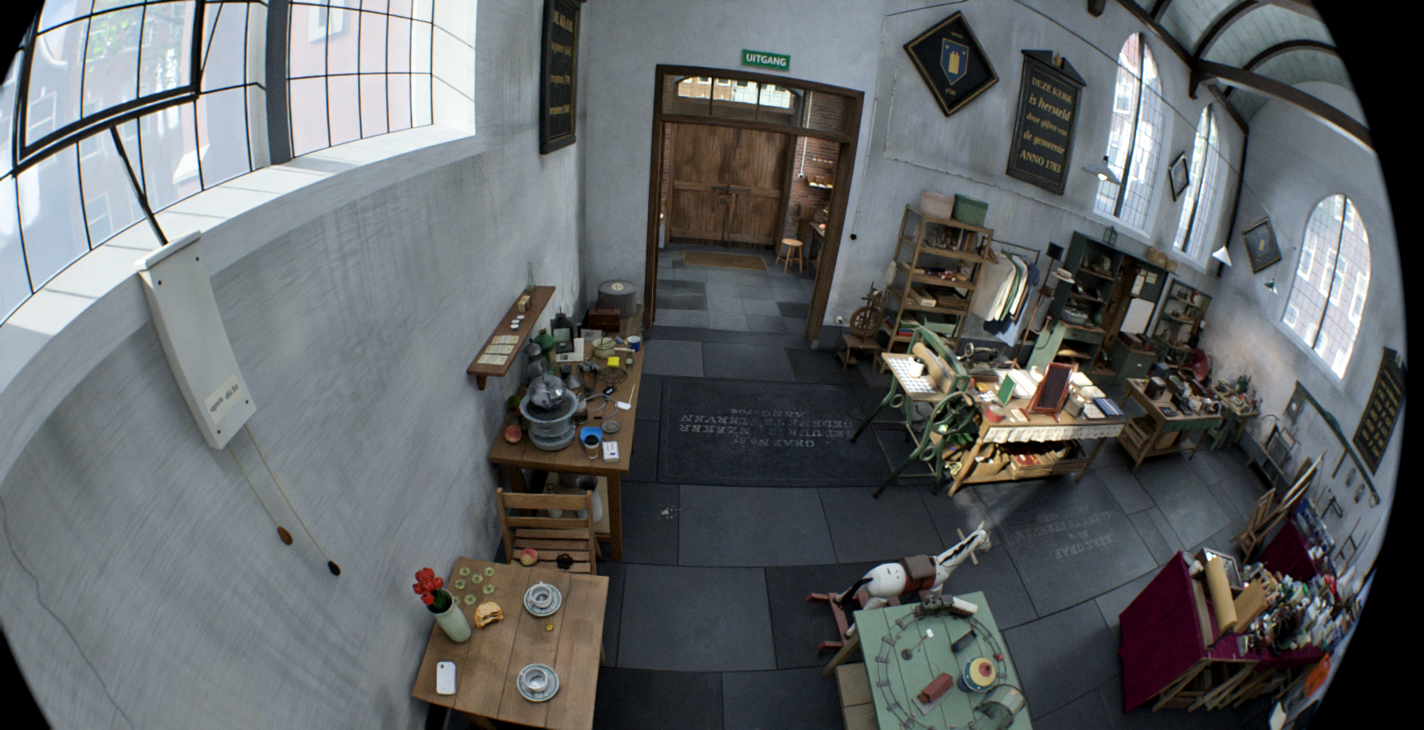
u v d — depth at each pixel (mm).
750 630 2126
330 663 742
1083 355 4363
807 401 3954
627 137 3676
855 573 2439
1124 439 3245
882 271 4294
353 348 989
